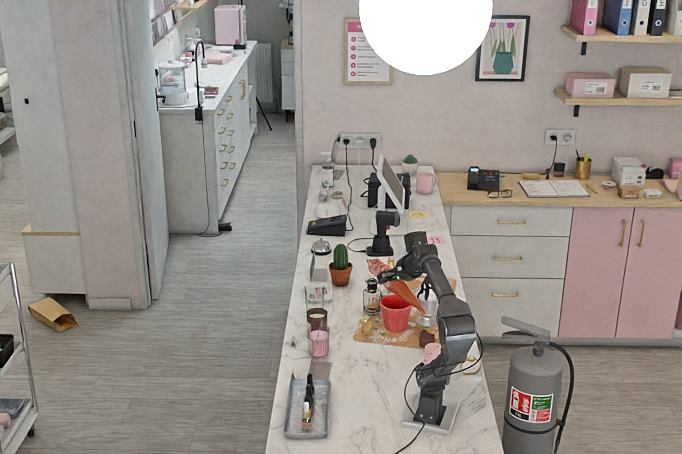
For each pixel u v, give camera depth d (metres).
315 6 4.123
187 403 3.954
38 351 4.377
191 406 3.932
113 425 3.794
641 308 4.288
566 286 4.247
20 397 3.993
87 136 4.407
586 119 4.320
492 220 4.114
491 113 4.317
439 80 4.255
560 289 4.255
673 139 4.353
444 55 1.232
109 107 4.343
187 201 5.726
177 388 4.068
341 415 2.377
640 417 3.867
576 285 4.244
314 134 4.379
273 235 5.791
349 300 3.017
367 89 4.280
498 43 4.160
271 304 4.865
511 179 4.338
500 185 4.253
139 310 4.791
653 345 4.451
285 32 8.437
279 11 8.356
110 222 4.598
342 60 4.225
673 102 4.048
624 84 4.123
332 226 3.530
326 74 4.254
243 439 3.704
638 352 4.393
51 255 4.706
